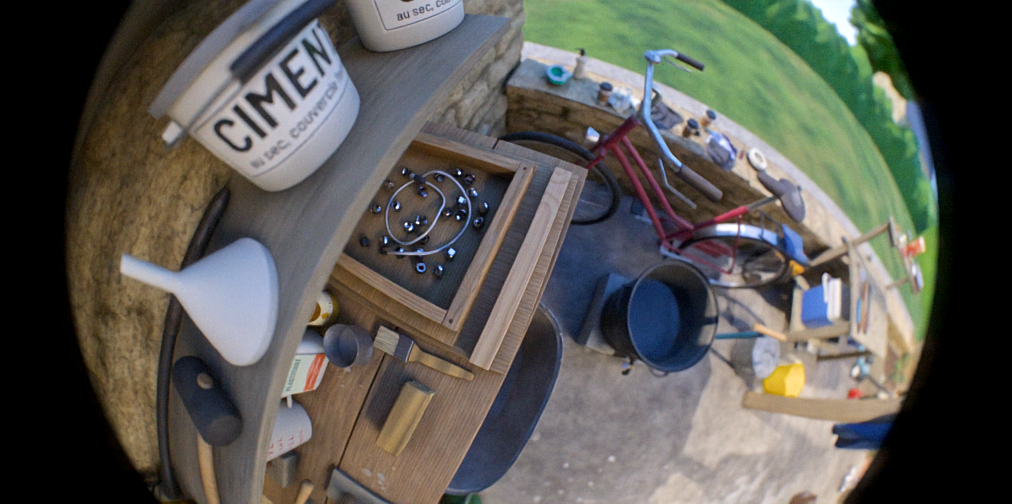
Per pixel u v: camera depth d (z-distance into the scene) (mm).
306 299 190
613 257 1437
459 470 694
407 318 470
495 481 606
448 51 295
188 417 117
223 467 101
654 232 1234
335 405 432
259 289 170
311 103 182
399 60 296
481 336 446
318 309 438
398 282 496
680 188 1265
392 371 464
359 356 431
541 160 624
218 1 102
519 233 540
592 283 1392
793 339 867
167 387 112
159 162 132
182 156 170
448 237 525
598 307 1165
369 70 295
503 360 452
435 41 309
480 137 659
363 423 419
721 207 1192
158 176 136
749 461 792
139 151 92
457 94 849
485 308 489
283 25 90
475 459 745
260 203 226
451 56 289
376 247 525
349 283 498
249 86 118
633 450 1017
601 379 1200
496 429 846
